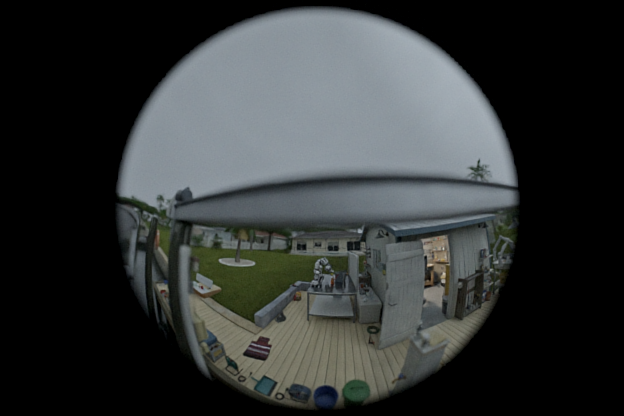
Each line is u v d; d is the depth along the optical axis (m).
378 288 2.337
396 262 1.413
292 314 2.196
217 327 1.024
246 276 3.899
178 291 0.405
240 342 0.913
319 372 0.611
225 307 1.719
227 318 1.385
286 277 4.568
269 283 3.637
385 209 0.344
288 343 1.177
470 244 1.178
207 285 2.089
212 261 4.627
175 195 0.765
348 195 0.385
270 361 0.712
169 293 0.338
